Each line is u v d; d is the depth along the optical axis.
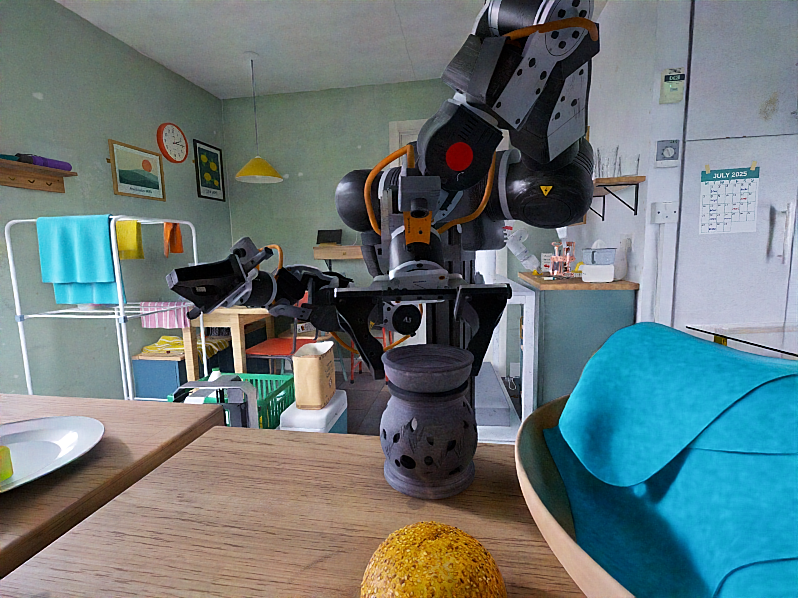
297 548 0.246
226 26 2.268
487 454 0.351
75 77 2.104
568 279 1.983
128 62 2.433
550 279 1.970
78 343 2.118
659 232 1.655
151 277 2.608
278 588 0.217
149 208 2.592
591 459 0.206
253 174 2.551
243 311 2.243
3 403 0.498
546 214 0.519
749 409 0.167
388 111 3.128
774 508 0.143
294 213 3.370
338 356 3.467
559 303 1.792
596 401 0.217
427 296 0.372
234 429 0.411
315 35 2.386
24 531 0.267
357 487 0.307
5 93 1.784
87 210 2.169
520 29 0.331
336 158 3.247
